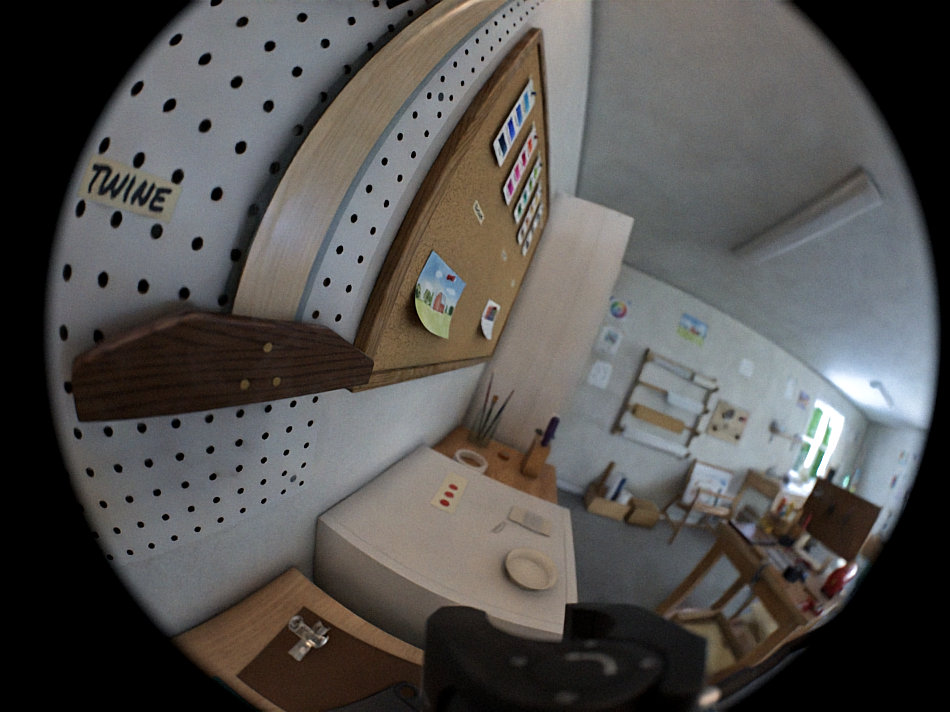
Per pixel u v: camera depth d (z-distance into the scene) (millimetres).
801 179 501
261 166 88
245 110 61
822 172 368
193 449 86
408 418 487
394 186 194
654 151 992
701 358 2287
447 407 733
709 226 1276
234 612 84
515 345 1015
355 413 308
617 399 2453
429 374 452
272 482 161
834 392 1669
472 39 159
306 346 148
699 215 1245
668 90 614
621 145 1072
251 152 78
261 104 66
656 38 412
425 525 358
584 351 963
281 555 199
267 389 125
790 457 1839
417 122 176
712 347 2264
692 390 2288
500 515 455
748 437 2068
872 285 412
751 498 1946
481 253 478
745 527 718
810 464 1699
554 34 324
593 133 1081
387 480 432
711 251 1500
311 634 115
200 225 70
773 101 324
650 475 2313
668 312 2394
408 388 439
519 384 1004
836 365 1326
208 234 76
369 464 389
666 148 928
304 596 182
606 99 826
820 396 1760
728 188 903
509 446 996
